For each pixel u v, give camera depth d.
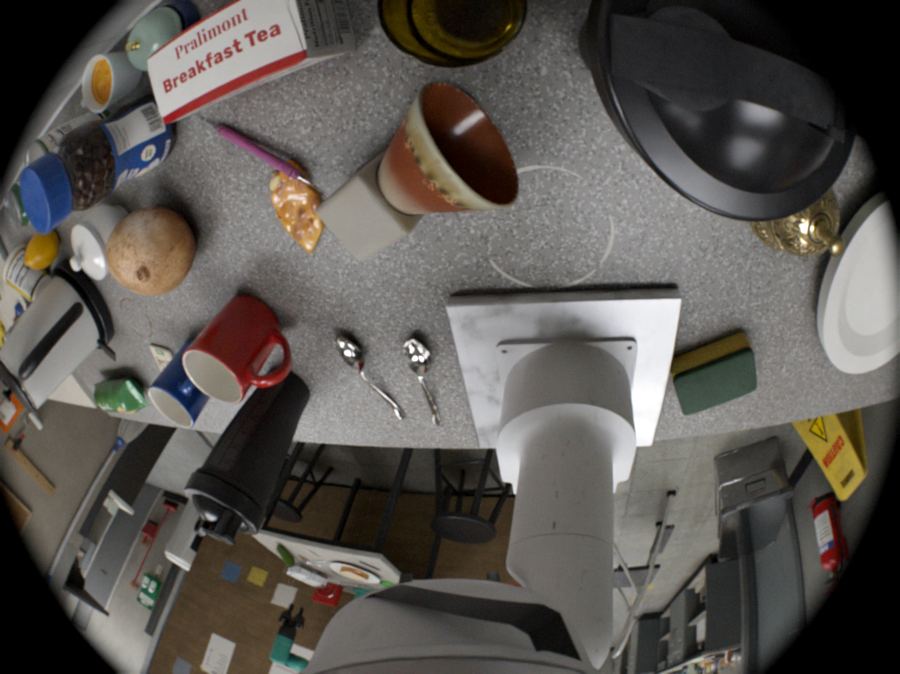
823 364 0.328
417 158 0.223
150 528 3.695
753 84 0.053
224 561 2.255
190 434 2.796
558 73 0.242
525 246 0.337
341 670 0.052
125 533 3.731
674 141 0.091
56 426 1.467
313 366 0.488
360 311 0.418
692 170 0.096
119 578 3.152
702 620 2.405
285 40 0.189
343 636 0.080
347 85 0.274
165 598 2.946
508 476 0.392
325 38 0.208
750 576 2.117
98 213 0.344
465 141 0.283
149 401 0.682
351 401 0.515
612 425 0.319
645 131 0.093
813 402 0.364
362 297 0.406
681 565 2.753
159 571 3.248
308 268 0.396
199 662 1.620
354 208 0.279
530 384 0.348
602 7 0.074
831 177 0.078
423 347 0.425
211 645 1.731
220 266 0.417
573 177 0.290
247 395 0.565
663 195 0.280
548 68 0.241
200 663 1.615
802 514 1.534
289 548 1.607
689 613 2.669
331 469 2.488
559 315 0.354
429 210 0.265
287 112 0.295
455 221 0.336
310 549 1.523
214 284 0.436
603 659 0.195
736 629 1.938
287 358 0.411
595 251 0.326
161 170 0.346
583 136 0.268
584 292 0.347
